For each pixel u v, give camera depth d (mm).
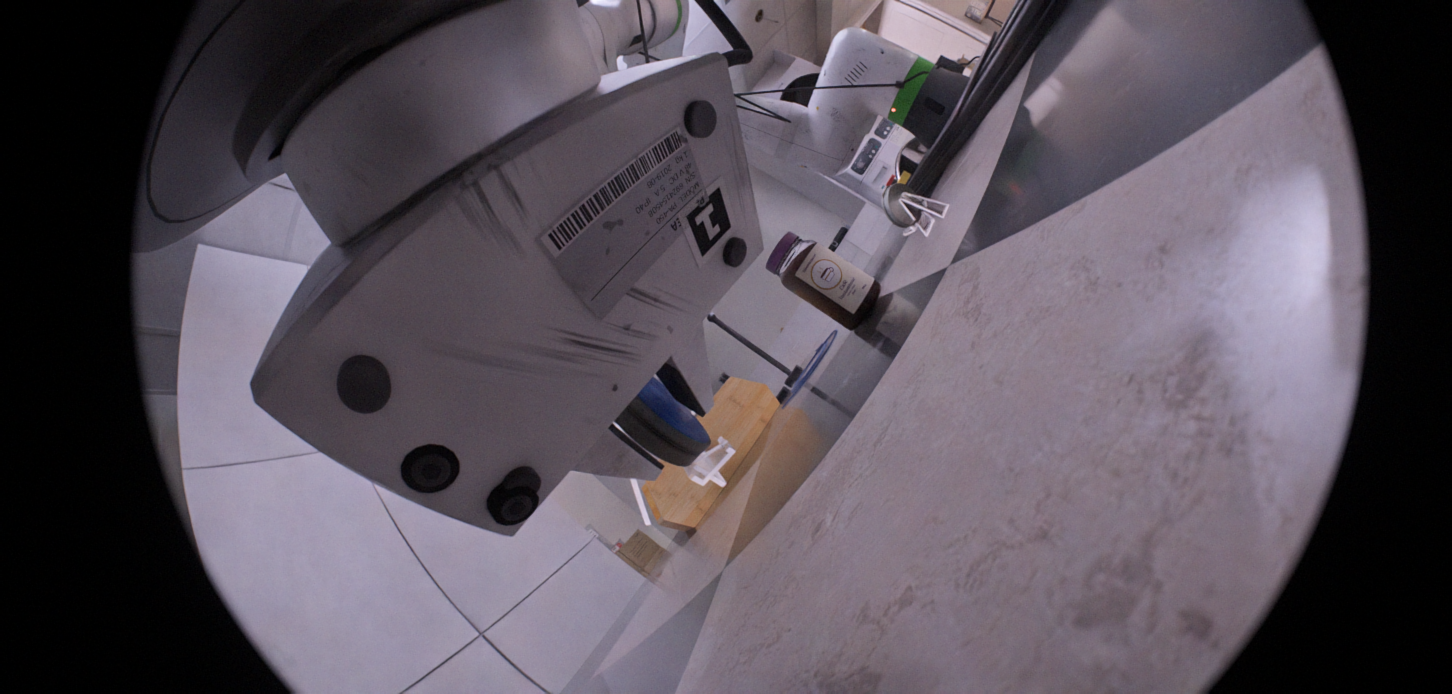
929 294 215
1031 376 71
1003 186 175
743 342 964
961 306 149
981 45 3036
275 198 373
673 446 96
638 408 93
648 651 154
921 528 72
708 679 80
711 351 2952
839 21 2666
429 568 321
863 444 157
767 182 3073
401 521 353
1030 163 145
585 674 208
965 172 315
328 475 277
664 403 110
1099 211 71
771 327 2895
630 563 1062
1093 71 97
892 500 96
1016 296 102
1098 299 58
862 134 597
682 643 130
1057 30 170
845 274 425
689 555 343
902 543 74
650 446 93
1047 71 169
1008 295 109
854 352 345
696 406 112
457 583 339
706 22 1655
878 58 477
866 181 2085
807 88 500
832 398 298
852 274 427
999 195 175
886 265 538
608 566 631
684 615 171
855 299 415
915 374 155
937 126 475
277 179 361
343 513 254
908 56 467
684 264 57
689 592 211
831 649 57
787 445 337
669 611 207
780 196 3035
